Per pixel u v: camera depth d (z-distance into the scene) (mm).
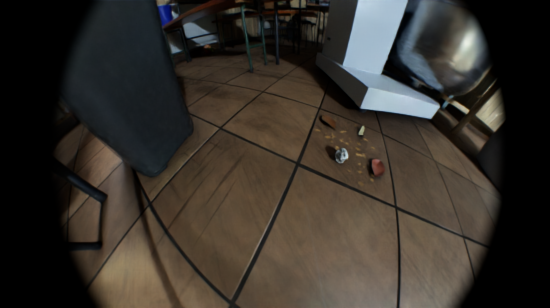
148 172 242
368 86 399
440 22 243
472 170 287
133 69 150
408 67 481
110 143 148
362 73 533
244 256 185
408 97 411
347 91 534
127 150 179
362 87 426
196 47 1591
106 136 136
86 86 82
